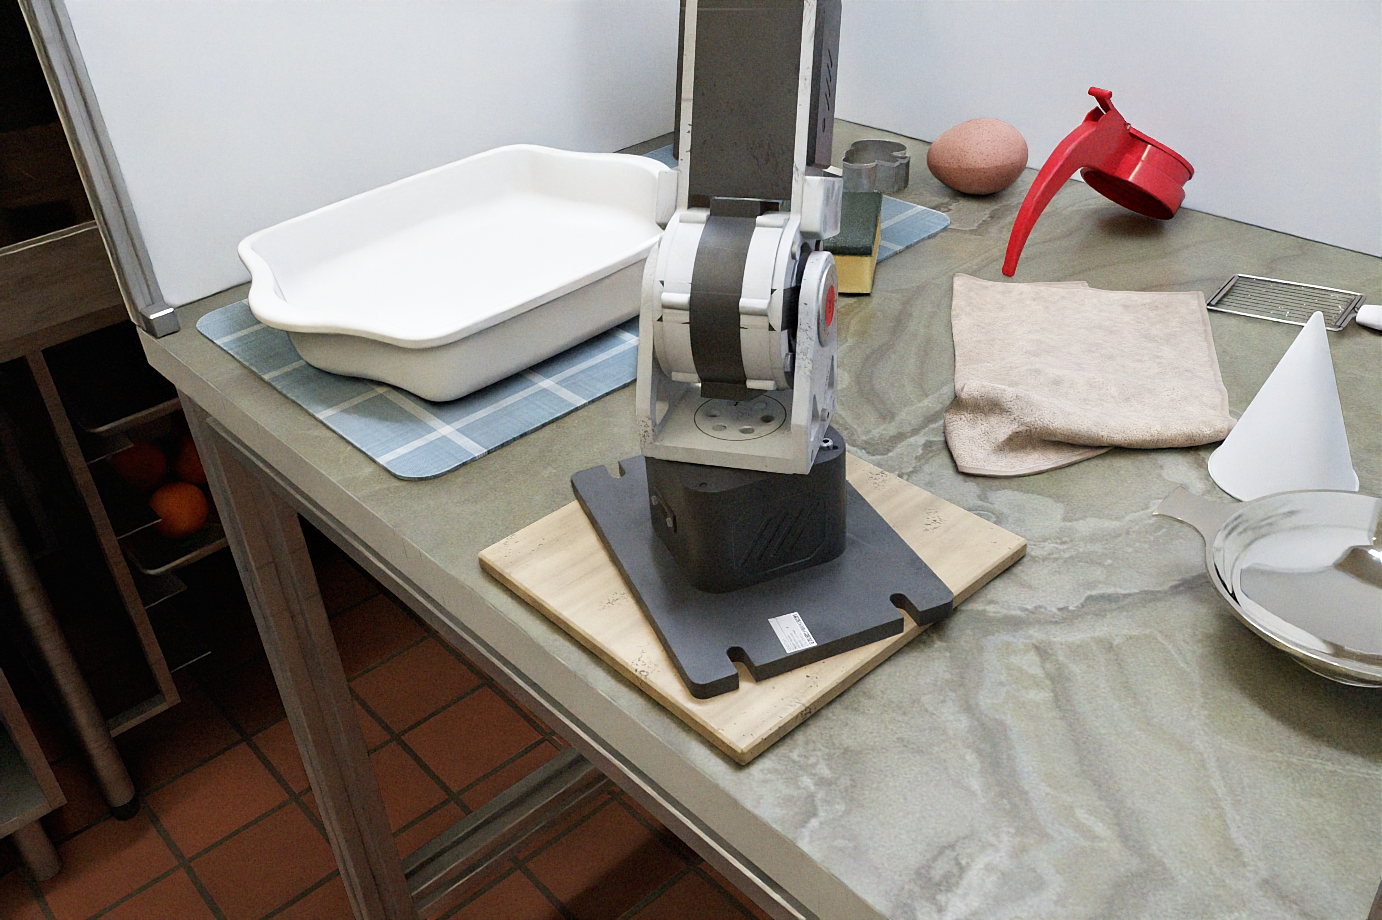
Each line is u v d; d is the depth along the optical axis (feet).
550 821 4.435
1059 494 2.140
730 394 1.789
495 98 3.405
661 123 3.836
